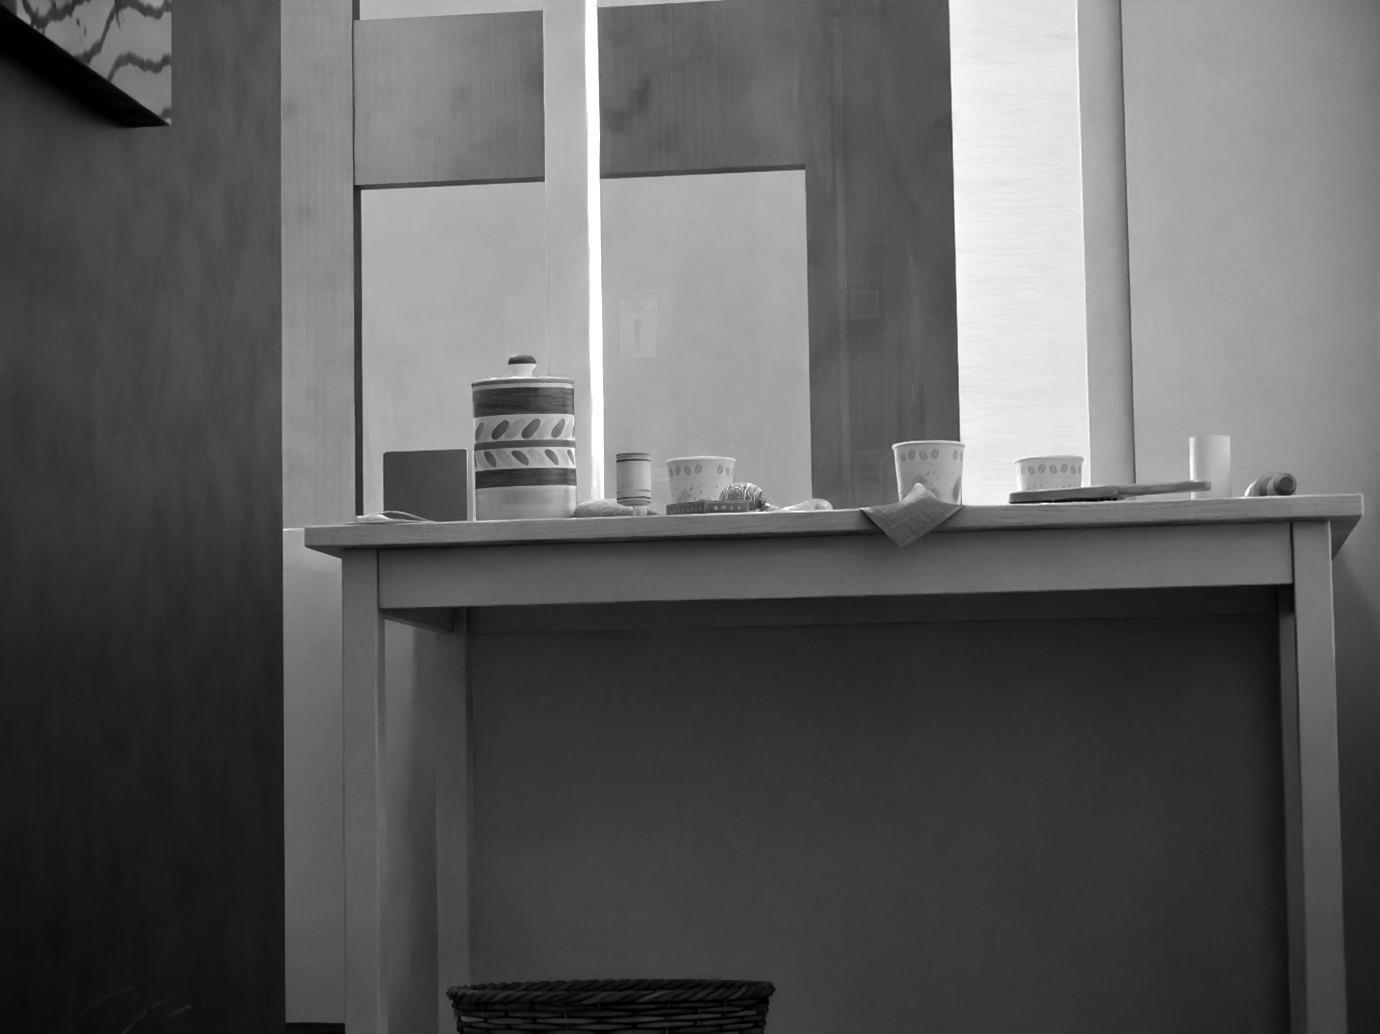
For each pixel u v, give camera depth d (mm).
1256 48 4209
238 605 2548
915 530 3595
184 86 2445
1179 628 4155
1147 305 4199
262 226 2651
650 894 4223
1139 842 4138
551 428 3754
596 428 4356
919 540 3653
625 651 4257
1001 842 4163
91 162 2221
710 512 3680
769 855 4205
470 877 4196
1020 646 4183
